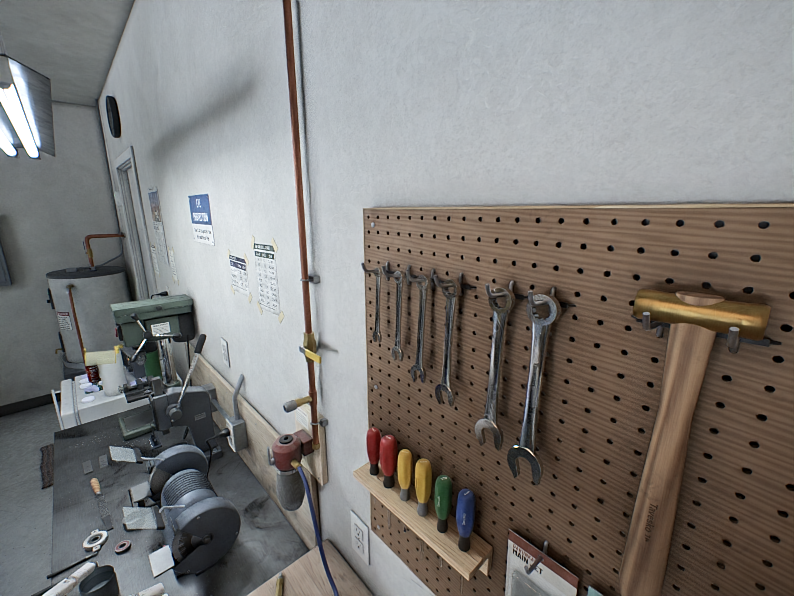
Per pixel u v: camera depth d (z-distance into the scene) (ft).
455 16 1.490
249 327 3.993
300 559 3.132
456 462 1.813
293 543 3.642
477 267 1.523
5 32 6.265
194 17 3.661
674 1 0.990
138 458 3.511
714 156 0.982
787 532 0.942
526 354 1.420
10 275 10.186
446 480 1.733
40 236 10.460
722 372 0.985
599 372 1.226
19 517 7.077
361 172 2.108
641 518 1.082
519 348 1.439
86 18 5.814
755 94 0.908
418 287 1.681
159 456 3.735
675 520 1.130
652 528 1.060
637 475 1.191
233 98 3.281
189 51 3.939
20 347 10.581
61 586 1.491
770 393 0.922
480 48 1.432
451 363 1.725
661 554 1.064
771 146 0.902
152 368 6.619
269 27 2.604
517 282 1.397
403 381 2.019
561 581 1.422
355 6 1.914
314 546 3.453
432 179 1.723
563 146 1.264
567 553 1.433
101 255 11.479
